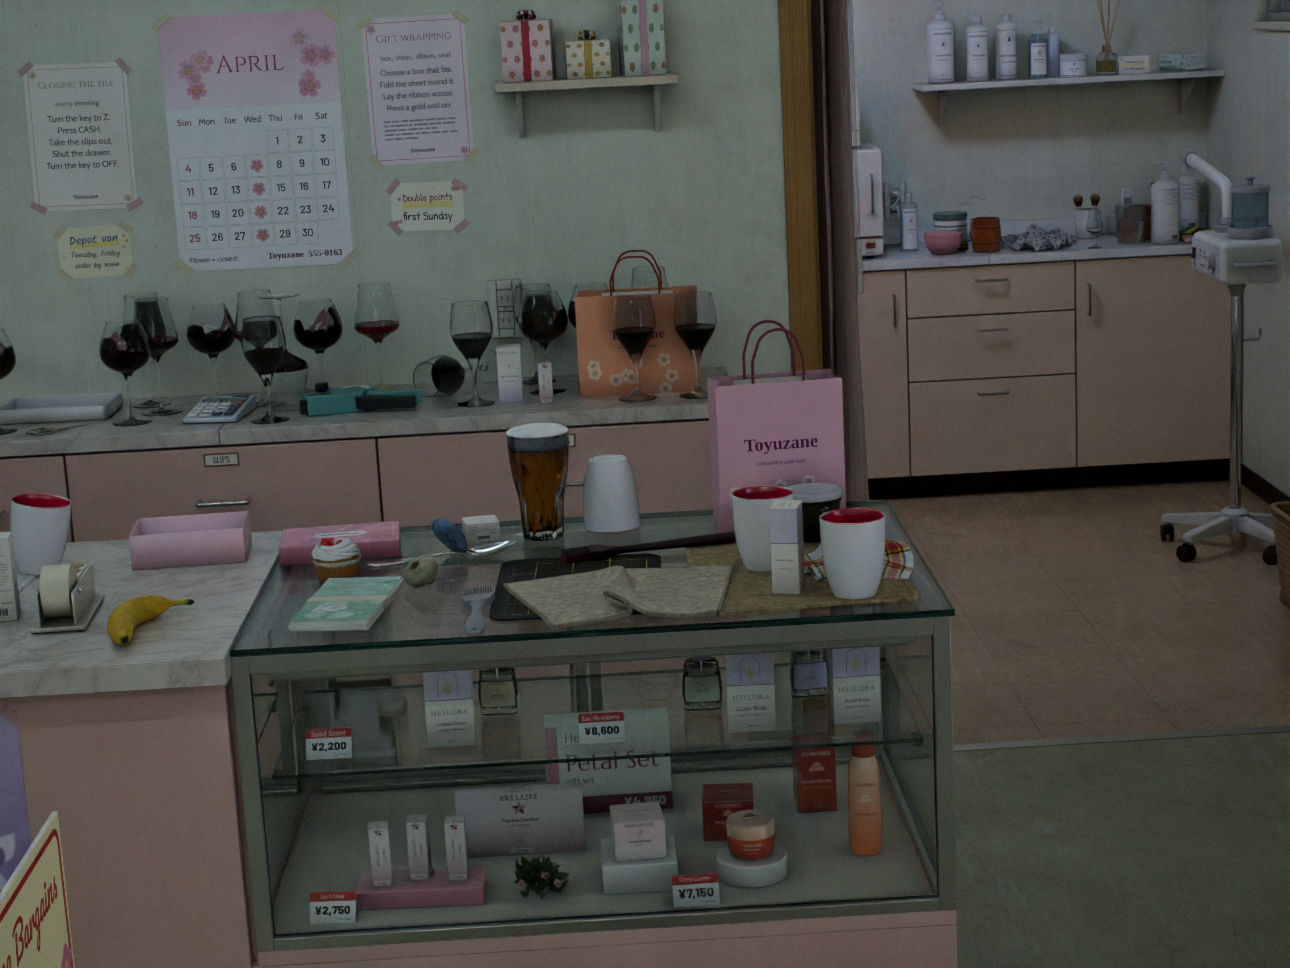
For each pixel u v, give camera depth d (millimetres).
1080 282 7179
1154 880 4182
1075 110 7499
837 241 4850
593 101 4573
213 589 3008
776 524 2807
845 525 2750
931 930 2834
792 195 4617
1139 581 6222
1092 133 7517
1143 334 7222
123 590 3027
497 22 4533
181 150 4562
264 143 4565
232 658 2726
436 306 4651
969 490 7383
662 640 2740
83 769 2749
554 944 2820
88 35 4509
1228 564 6352
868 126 7485
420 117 4565
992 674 5461
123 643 2733
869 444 7267
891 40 7428
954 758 4888
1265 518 6487
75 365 4650
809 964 2838
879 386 7228
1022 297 7182
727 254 4649
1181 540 6642
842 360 4900
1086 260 7165
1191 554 6398
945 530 6904
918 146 7505
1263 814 4478
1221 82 7322
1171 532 6618
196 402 4581
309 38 4524
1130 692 5273
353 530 3197
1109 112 7504
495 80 4557
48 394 4661
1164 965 3824
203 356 4656
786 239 4647
